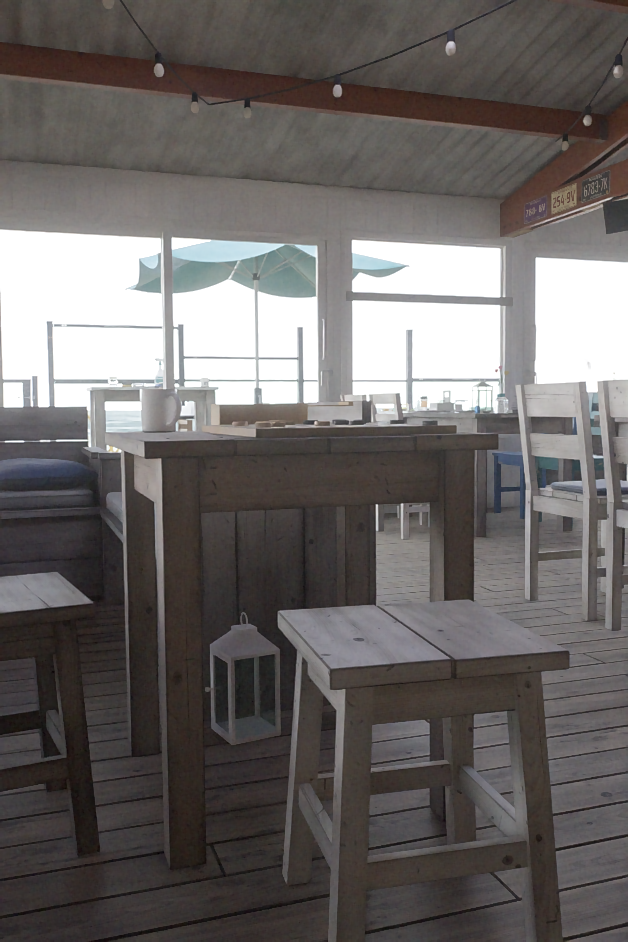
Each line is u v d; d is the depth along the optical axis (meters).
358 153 5.969
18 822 1.723
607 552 3.153
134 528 2.005
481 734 2.164
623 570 3.340
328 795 1.493
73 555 3.626
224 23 4.473
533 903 1.265
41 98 4.997
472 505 1.686
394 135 5.747
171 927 1.373
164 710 1.539
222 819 1.727
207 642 2.260
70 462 3.728
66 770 1.588
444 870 1.239
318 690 1.454
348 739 1.195
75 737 1.586
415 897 1.448
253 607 2.296
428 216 6.656
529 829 1.261
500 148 6.020
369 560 2.201
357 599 2.196
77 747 1.588
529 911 1.281
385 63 4.913
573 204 5.952
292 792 1.473
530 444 3.591
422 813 1.745
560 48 4.893
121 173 5.903
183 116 5.284
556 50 4.917
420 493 1.671
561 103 5.512
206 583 2.249
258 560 2.292
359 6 4.391
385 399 5.470
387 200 6.539
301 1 4.309
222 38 4.593
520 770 1.268
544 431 5.568
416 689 1.226
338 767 1.212
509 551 4.891
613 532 3.119
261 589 2.300
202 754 1.542
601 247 7.162
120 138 5.544
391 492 1.651
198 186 6.076
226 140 5.663
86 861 1.570
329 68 4.943
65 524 3.608
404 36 4.675
